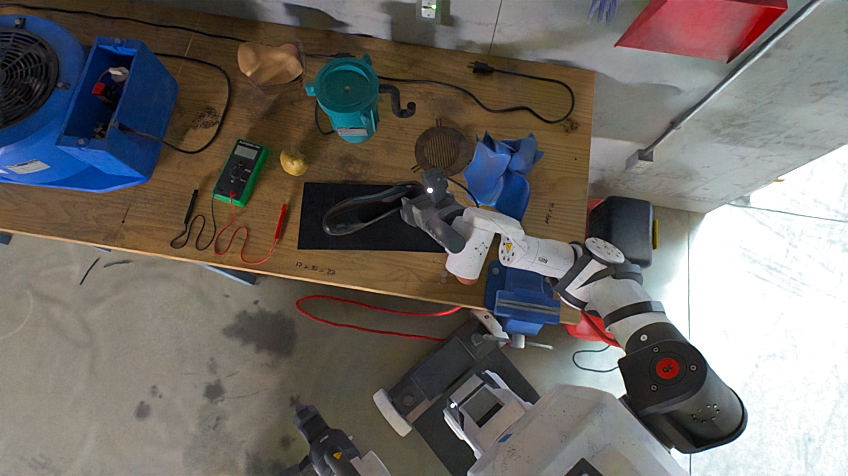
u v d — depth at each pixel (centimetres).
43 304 195.2
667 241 209.1
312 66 127.7
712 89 128.2
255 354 191.0
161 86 115.7
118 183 113.5
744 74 121.7
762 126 142.2
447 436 167.9
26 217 113.3
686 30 104.1
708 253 207.9
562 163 120.6
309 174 118.2
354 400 186.6
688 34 105.1
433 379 171.4
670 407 58.2
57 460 178.2
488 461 62.9
